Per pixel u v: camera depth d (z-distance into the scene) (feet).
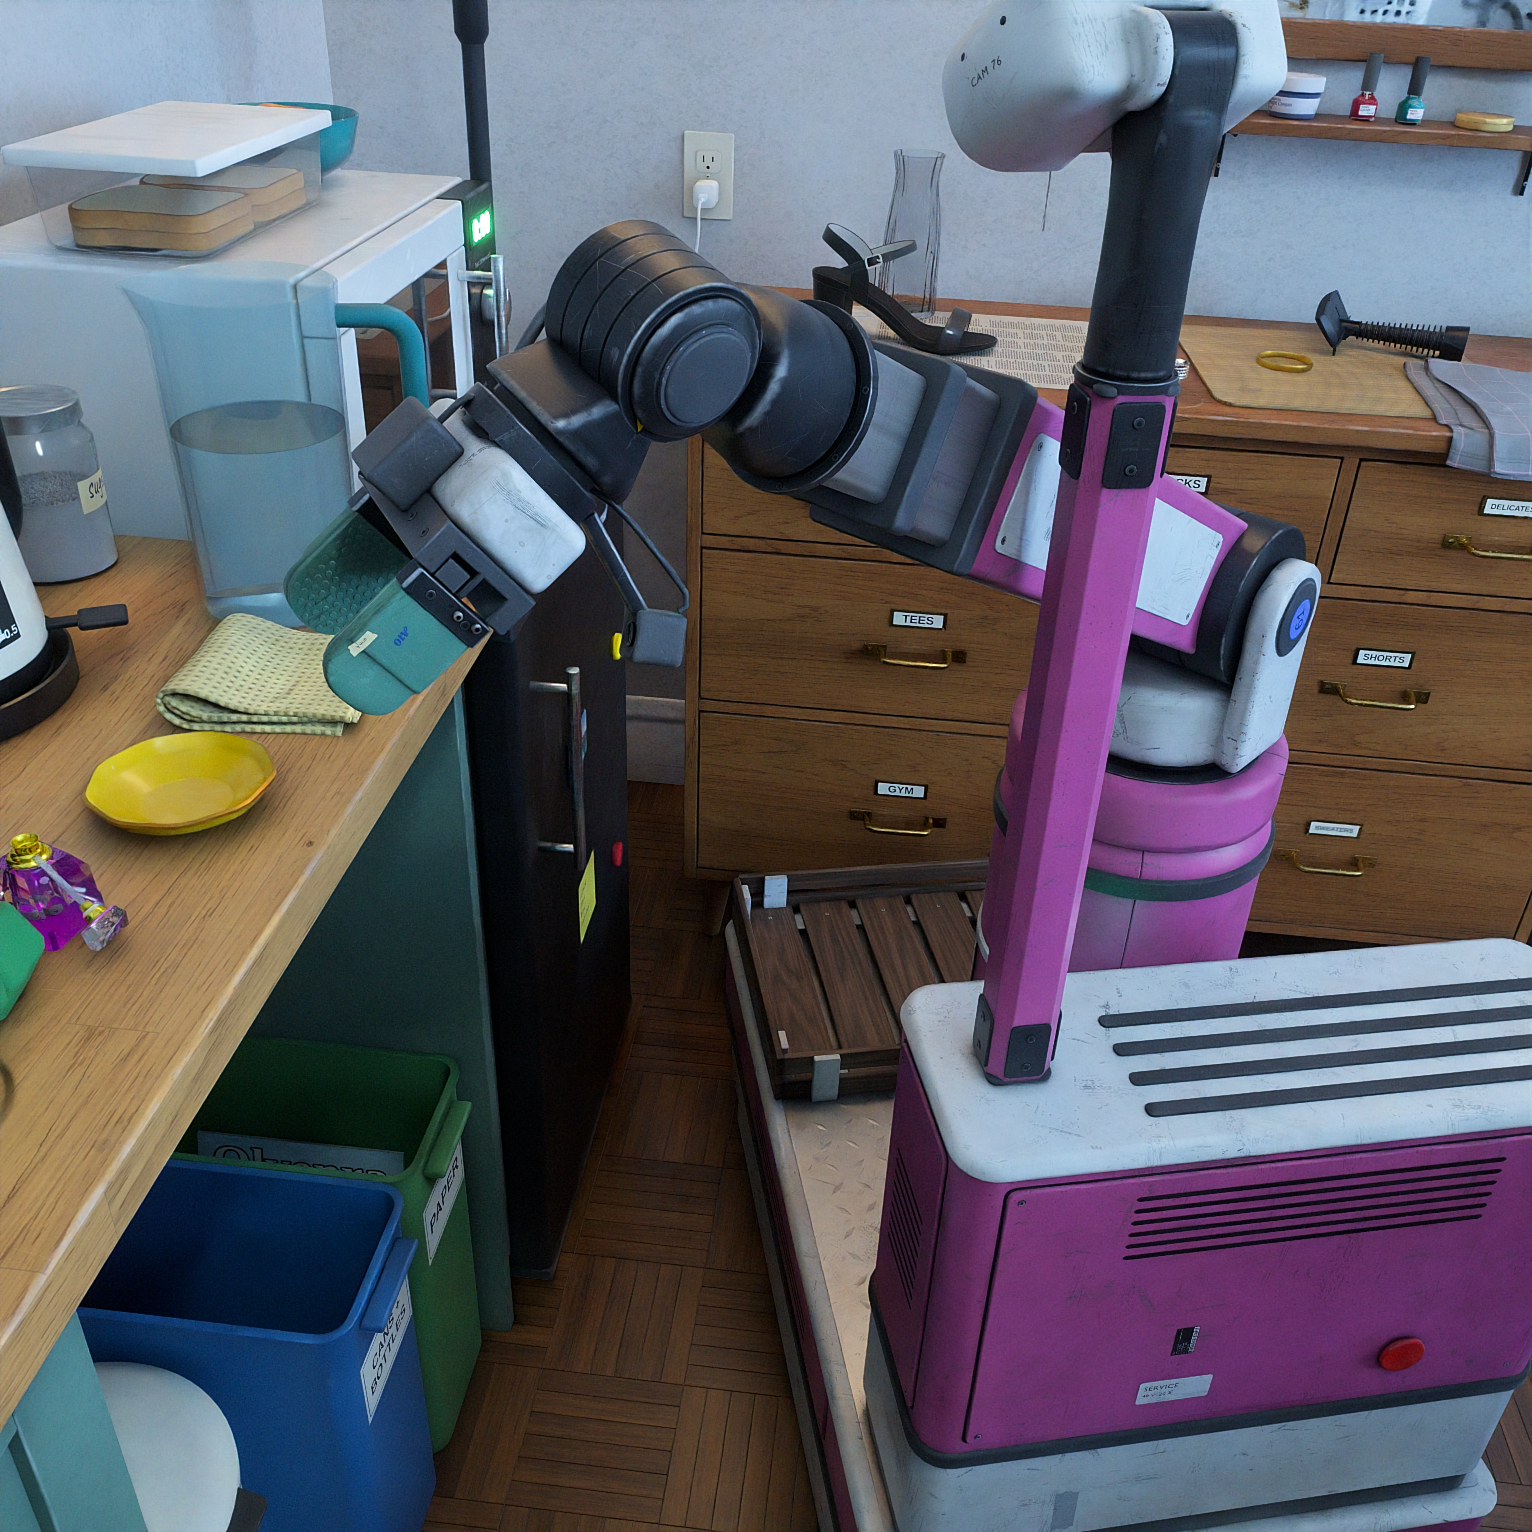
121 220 3.620
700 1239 5.558
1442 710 5.977
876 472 2.311
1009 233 6.627
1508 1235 3.299
